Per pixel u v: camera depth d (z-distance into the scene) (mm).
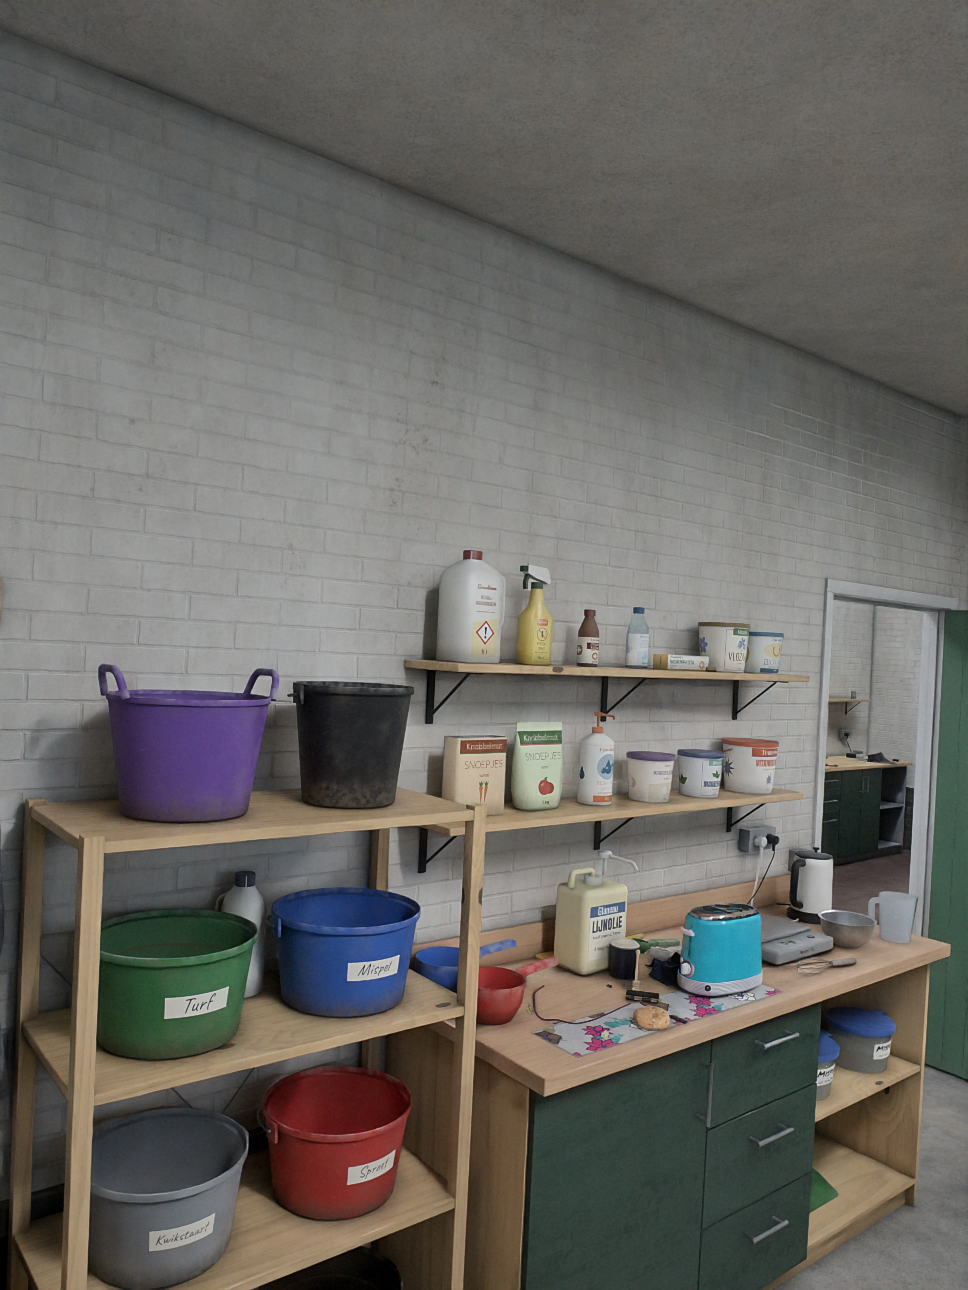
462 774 2423
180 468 2102
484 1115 2153
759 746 3125
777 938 2902
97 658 2004
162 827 1740
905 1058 3178
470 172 2335
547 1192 2055
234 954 1791
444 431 2544
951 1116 3793
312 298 2289
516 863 2750
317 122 2139
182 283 2091
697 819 3253
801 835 3646
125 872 2054
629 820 2844
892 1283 2735
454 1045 2113
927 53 1783
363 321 2379
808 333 3355
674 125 2080
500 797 2504
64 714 1966
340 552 2359
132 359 2029
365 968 1981
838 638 9408
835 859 8511
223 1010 1800
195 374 2116
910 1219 3063
